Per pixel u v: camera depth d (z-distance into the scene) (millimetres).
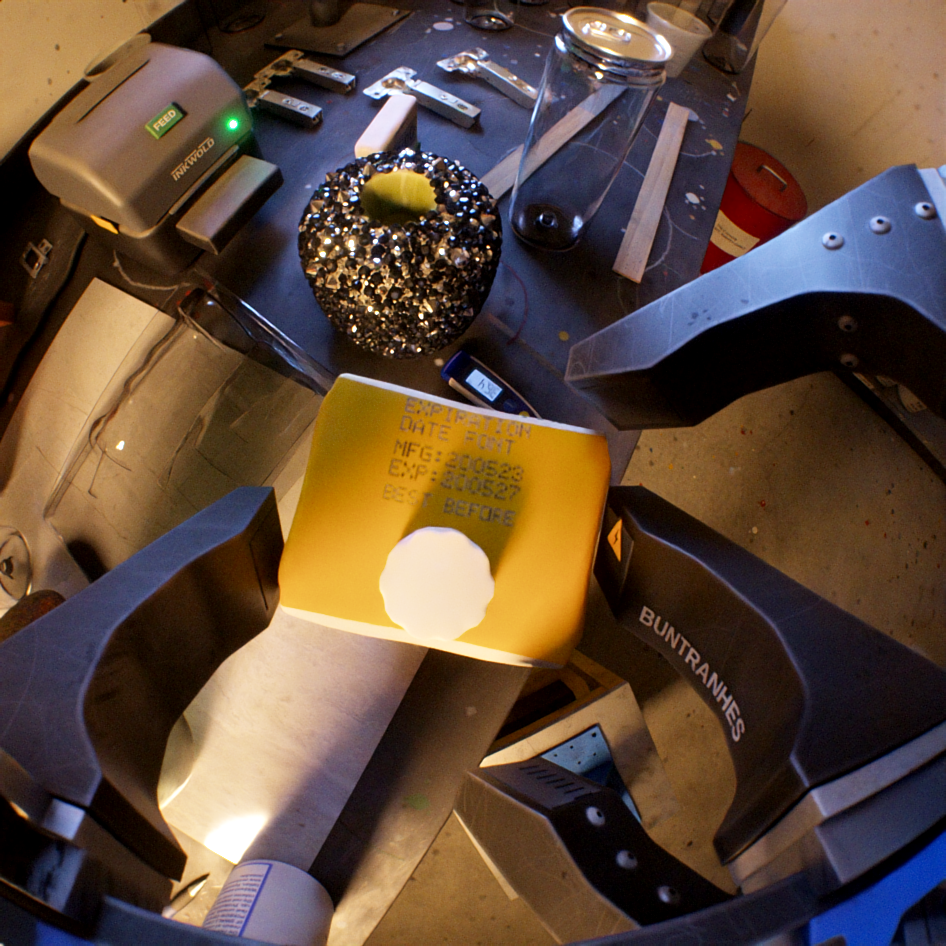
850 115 792
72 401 266
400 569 80
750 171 980
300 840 238
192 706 246
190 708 245
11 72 173
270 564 94
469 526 93
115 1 213
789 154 1057
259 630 89
